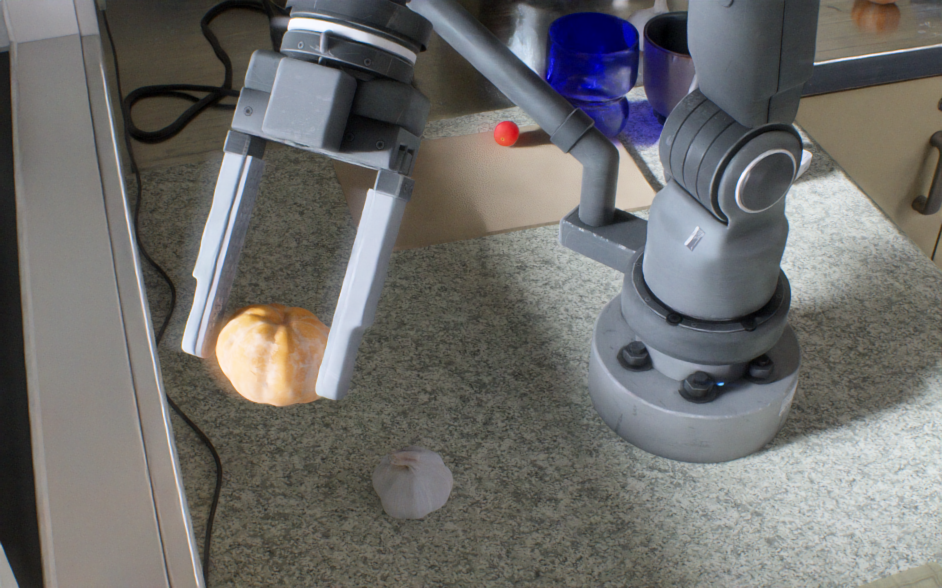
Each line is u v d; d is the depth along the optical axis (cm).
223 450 82.4
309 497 79.3
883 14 136.2
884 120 137.3
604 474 81.1
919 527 77.5
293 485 80.1
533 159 109.3
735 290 75.7
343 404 85.9
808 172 109.1
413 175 107.1
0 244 79.1
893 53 128.6
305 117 53.0
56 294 76.3
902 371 89.0
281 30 126.7
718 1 66.4
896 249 100.4
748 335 77.0
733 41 66.6
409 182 56.2
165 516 63.4
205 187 106.2
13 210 82.0
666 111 112.1
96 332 73.6
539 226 102.1
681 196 76.3
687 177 73.0
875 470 81.4
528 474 81.1
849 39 131.2
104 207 83.8
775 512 78.6
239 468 81.1
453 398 86.5
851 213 104.3
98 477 64.6
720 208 72.5
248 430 83.9
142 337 74.2
